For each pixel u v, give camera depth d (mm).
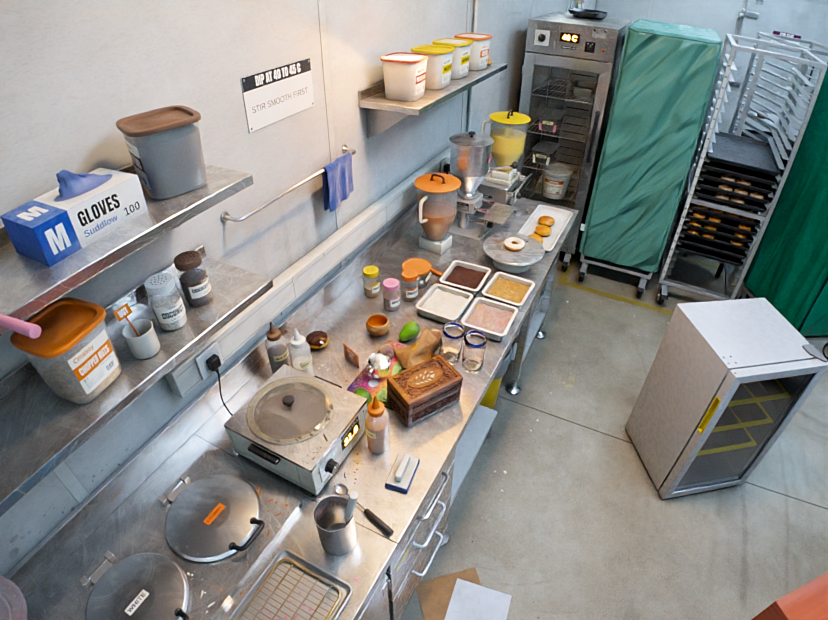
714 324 1930
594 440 2510
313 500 1275
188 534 1137
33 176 837
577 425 2591
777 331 1893
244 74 1236
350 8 1532
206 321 1081
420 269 2005
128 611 972
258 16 1209
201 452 1385
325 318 1884
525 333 2516
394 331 1825
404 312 1915
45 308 876
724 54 2932
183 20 1019
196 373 1343
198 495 1225
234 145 1286
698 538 2050
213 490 1238
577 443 2497
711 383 1831
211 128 1197
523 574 1959
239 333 1465
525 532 2112
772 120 3247
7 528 949
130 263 1100
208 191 973
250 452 1321
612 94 3180
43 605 1000
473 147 2098
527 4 3116
